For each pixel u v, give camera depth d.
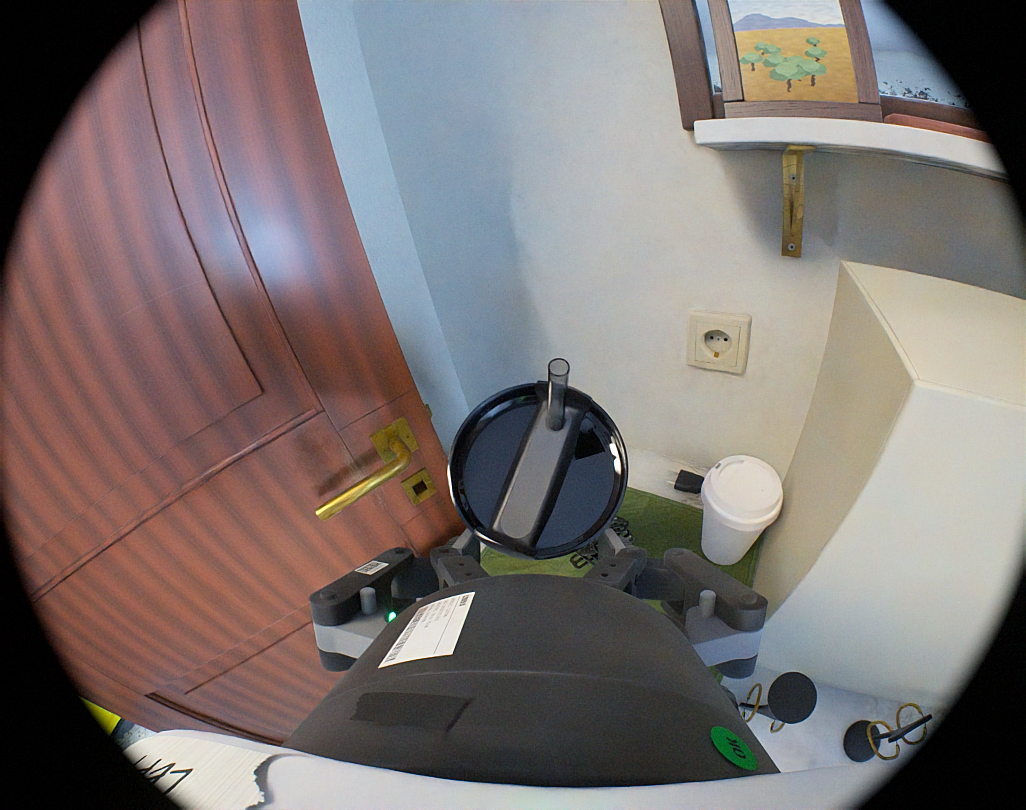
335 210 0.290
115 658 0.204
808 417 0.280
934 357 0.088
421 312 0.689
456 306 0.668
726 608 0.079
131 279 0.188
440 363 0.757
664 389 0.488
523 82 0.342
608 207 0.388
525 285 0.538
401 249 0.618
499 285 0.571
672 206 0.342
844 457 0.153
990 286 0.144
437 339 0.737
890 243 0.209
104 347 0.184
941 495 0.086
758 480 0.303
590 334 0.517
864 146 0.125
